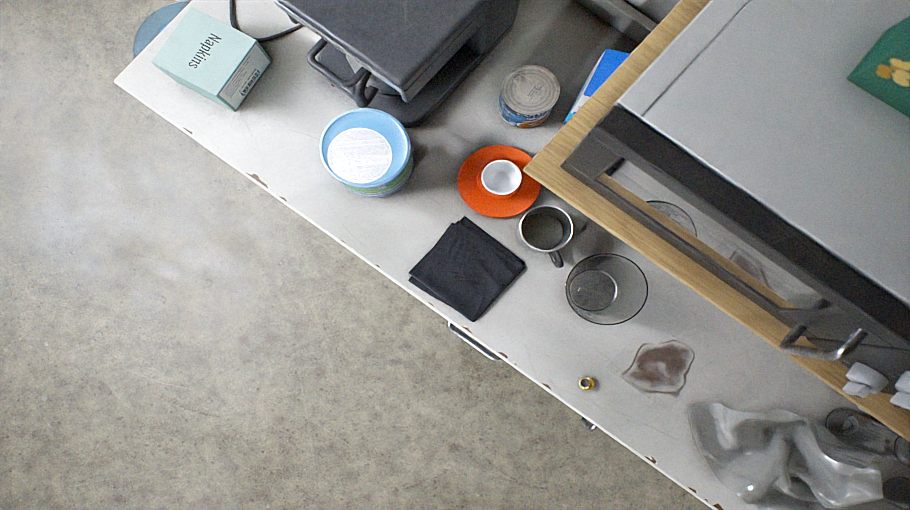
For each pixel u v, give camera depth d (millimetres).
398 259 1477
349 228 1481
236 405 2368
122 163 2414
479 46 1413
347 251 2399
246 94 1487
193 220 2404
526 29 1507
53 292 2388
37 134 2419
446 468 2358
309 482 2354
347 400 2370
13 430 2361
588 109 1051
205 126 1493
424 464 2358
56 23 2442
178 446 2360
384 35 1153
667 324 1471
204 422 2364
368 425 2365
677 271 1037
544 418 2368
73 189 2409
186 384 2372
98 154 2416
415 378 2375
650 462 1455
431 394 2372
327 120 1494
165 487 2352
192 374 2373
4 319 2382
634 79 1054
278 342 2380
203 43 1375
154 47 1502
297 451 2360
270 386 2372
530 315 1471
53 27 2441
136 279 2391
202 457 2358
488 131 1494
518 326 1470
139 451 2358
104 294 2388
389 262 1477
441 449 2361
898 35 724
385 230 1481
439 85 1456
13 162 2413
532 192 1471
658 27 1058
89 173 2412
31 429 2361
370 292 2391
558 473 2358
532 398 2372
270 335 2382
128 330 2381
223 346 2379
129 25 2442
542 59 1503
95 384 2371
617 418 1460
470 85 1499
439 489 2354
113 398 2368
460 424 2366
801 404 1462
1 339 2378
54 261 2394
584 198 1043
